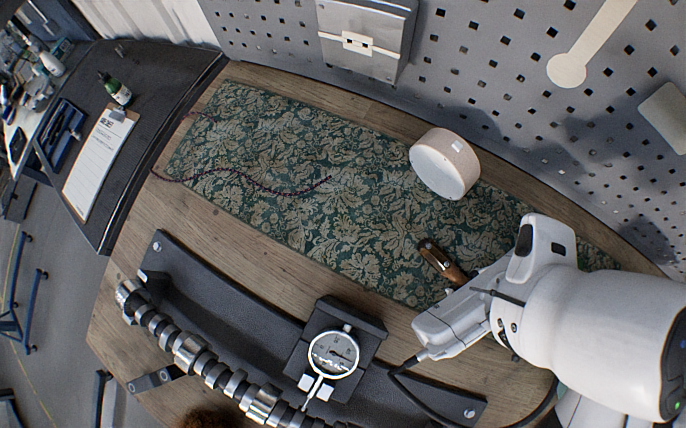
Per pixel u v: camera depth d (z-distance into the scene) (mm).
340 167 411
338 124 433
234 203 400
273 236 384
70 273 1238
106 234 397
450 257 369
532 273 176
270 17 324
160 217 398
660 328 54
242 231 388
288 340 329
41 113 546
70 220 1358
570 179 328
